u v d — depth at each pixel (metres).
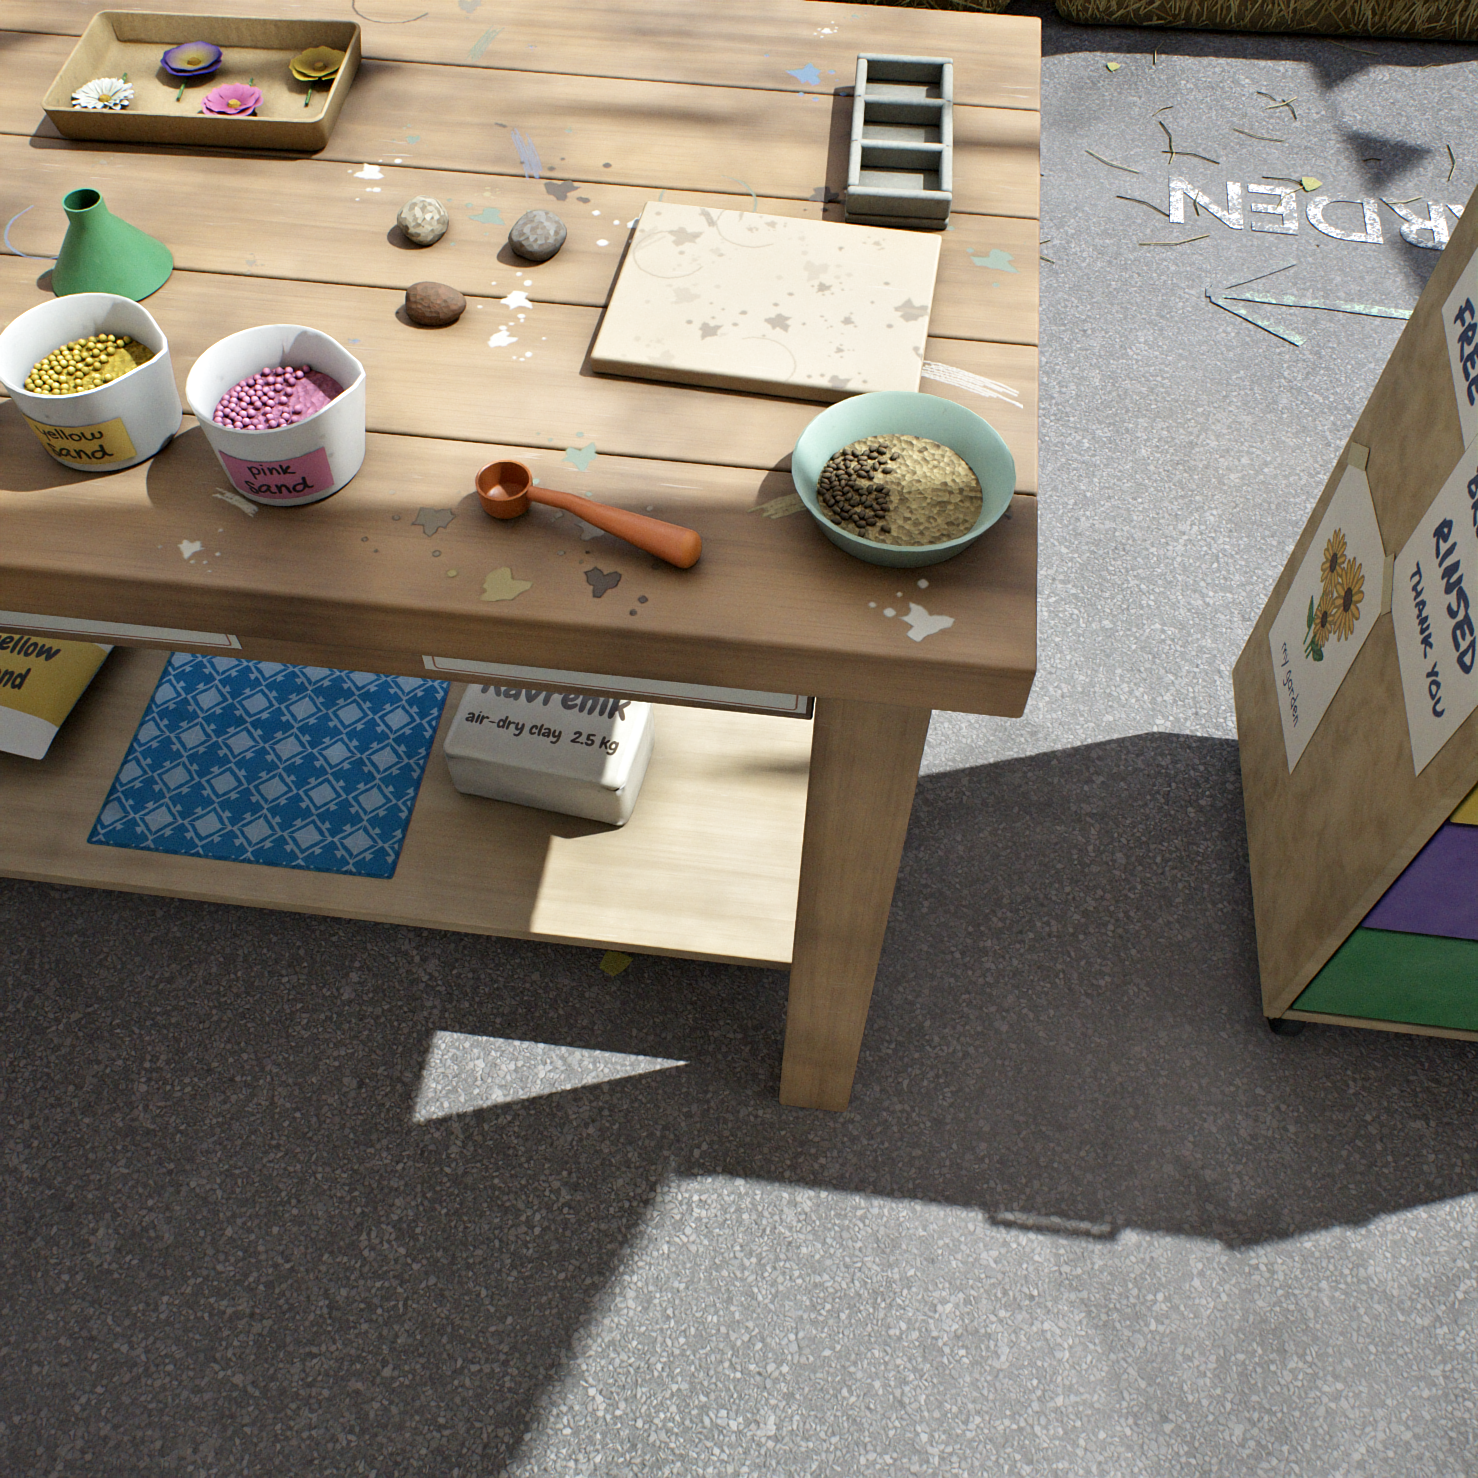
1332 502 1.323
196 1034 1.452
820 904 1.041
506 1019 1.463
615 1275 1.319
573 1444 1.238
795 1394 1.262
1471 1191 1.368
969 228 0.933
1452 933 1.184
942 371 0.853
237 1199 1.357
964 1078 1.430
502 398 0.837
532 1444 1.237
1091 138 2.367
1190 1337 1.291
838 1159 1.382
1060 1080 1.430
